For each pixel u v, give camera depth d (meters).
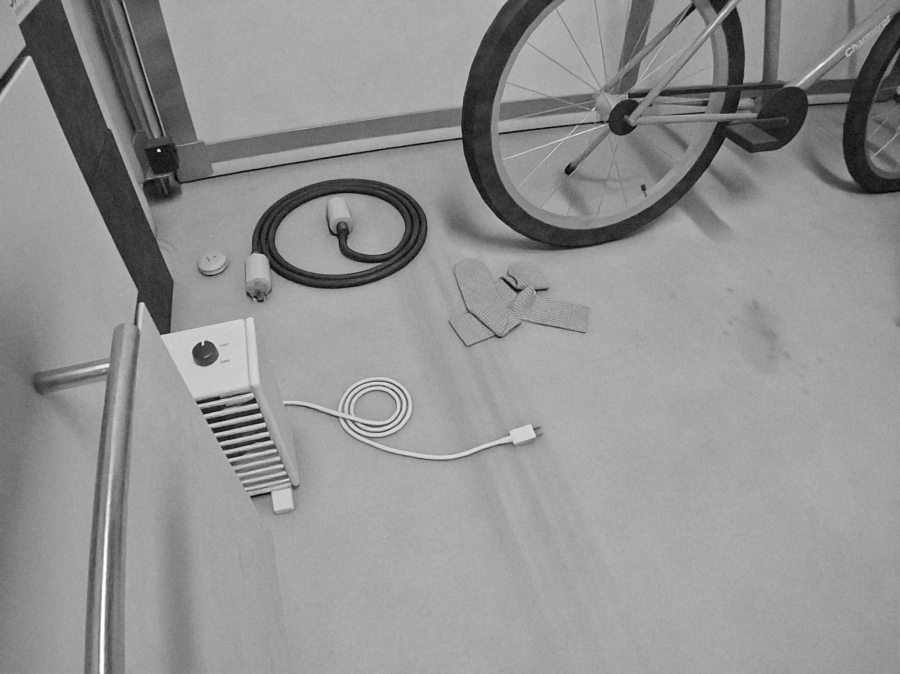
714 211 1.331
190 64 1.167
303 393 0.944
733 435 0.901
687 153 1.161
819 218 1.333
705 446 0.886
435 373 0.980
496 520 0.800
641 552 0.768
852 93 1.203
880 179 1.388
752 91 1.673
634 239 1.245
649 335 1.050
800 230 1.294
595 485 0.839
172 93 1.198
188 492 0.393
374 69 1.308
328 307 1.082
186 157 1.314
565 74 1.464
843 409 0.936
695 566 0.752
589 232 1.195
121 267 0.348
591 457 0.872
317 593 0.722
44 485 0.203
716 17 0.922
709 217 1.313
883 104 1.867
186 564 0.349
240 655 0.413
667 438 0.897
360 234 1.235
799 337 1.053
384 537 0.779
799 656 0.662
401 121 1.424
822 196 1.403
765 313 1.096
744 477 0.847
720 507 0.813
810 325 1.076
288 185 1.362
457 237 1.234
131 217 0.908
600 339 1.040
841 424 0.914
